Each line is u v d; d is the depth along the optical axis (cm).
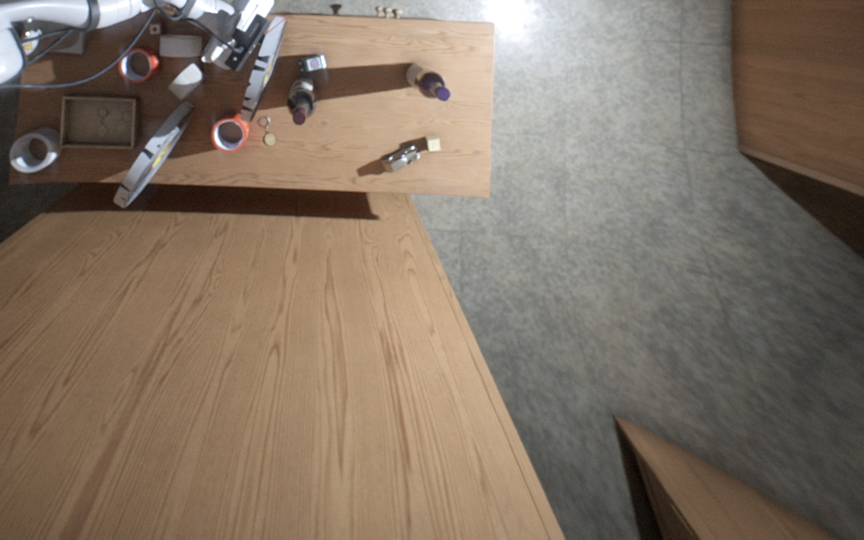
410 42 126.0
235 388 84.9
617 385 202.0
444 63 126.0
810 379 202.0
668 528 193.5
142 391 86.0
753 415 202.0
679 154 202.0
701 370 202.0
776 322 202.0
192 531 72.4
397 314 101.8
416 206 202.0
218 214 142.2
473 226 202.0
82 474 78.8
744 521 192.1
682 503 187.8
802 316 202.0
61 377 90.9
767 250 202.0
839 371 202.0
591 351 202.0
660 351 202.0
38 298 108.6
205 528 72.4
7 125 202.0
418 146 126.0
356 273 114.9
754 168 202.0
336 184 126.0
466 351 94.9
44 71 126.0
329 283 110.5
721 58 202.0
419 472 77.3
